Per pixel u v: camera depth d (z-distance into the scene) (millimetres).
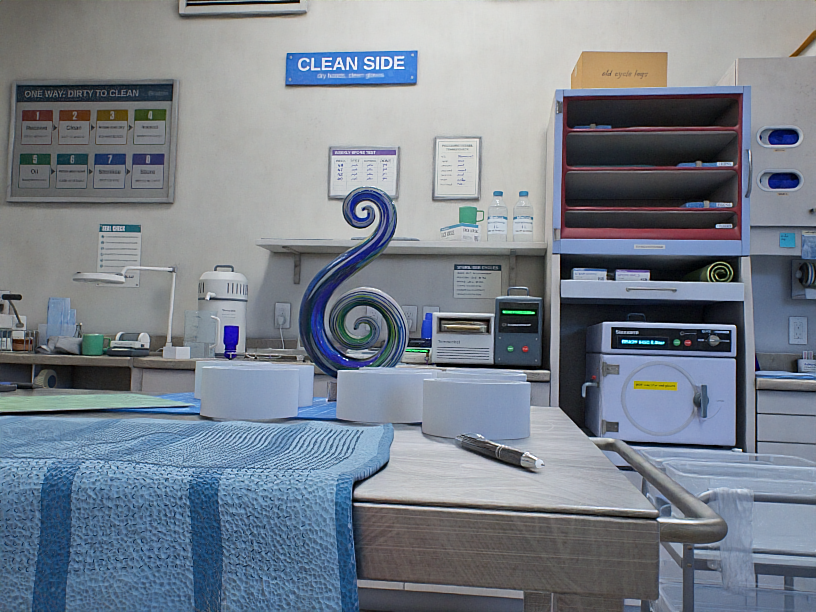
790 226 2937
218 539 401
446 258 3423
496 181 3414
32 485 413
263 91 3579
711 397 2664
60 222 3670
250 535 397
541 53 3422
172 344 3542
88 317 3624
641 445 2719
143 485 408
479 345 2829
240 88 3594
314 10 3570
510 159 3412
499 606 2766
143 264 3604
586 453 589
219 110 3601
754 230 2958
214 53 3620
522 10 3445
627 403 2699
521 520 389
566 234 2813
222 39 3619
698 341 2677
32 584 408
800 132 2936
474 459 538
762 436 2620
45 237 3675
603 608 412
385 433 639
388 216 1027
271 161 3554
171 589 402
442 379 731
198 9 3611
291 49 3573
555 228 2808
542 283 3362
